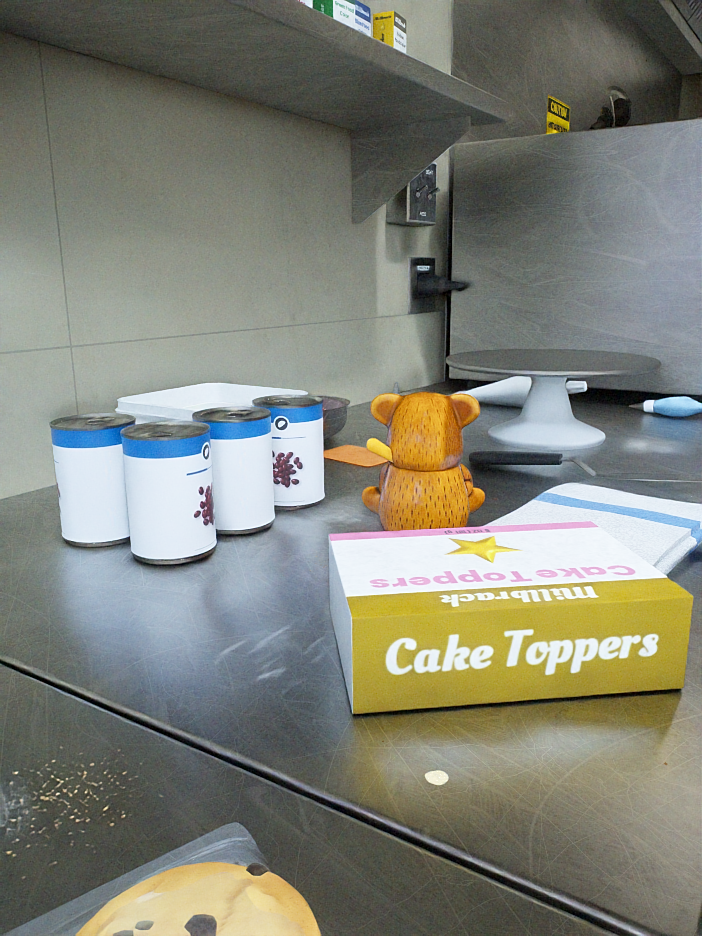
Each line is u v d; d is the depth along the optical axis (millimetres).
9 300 840
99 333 946
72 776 380
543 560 494
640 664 445
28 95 829
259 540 715
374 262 1462
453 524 702
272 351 1235
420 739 408
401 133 1290
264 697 449
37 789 371
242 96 1083
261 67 934
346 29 868
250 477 719
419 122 1269
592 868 319
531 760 390
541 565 485
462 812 352
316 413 795
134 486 643
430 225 1632
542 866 320
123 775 380
